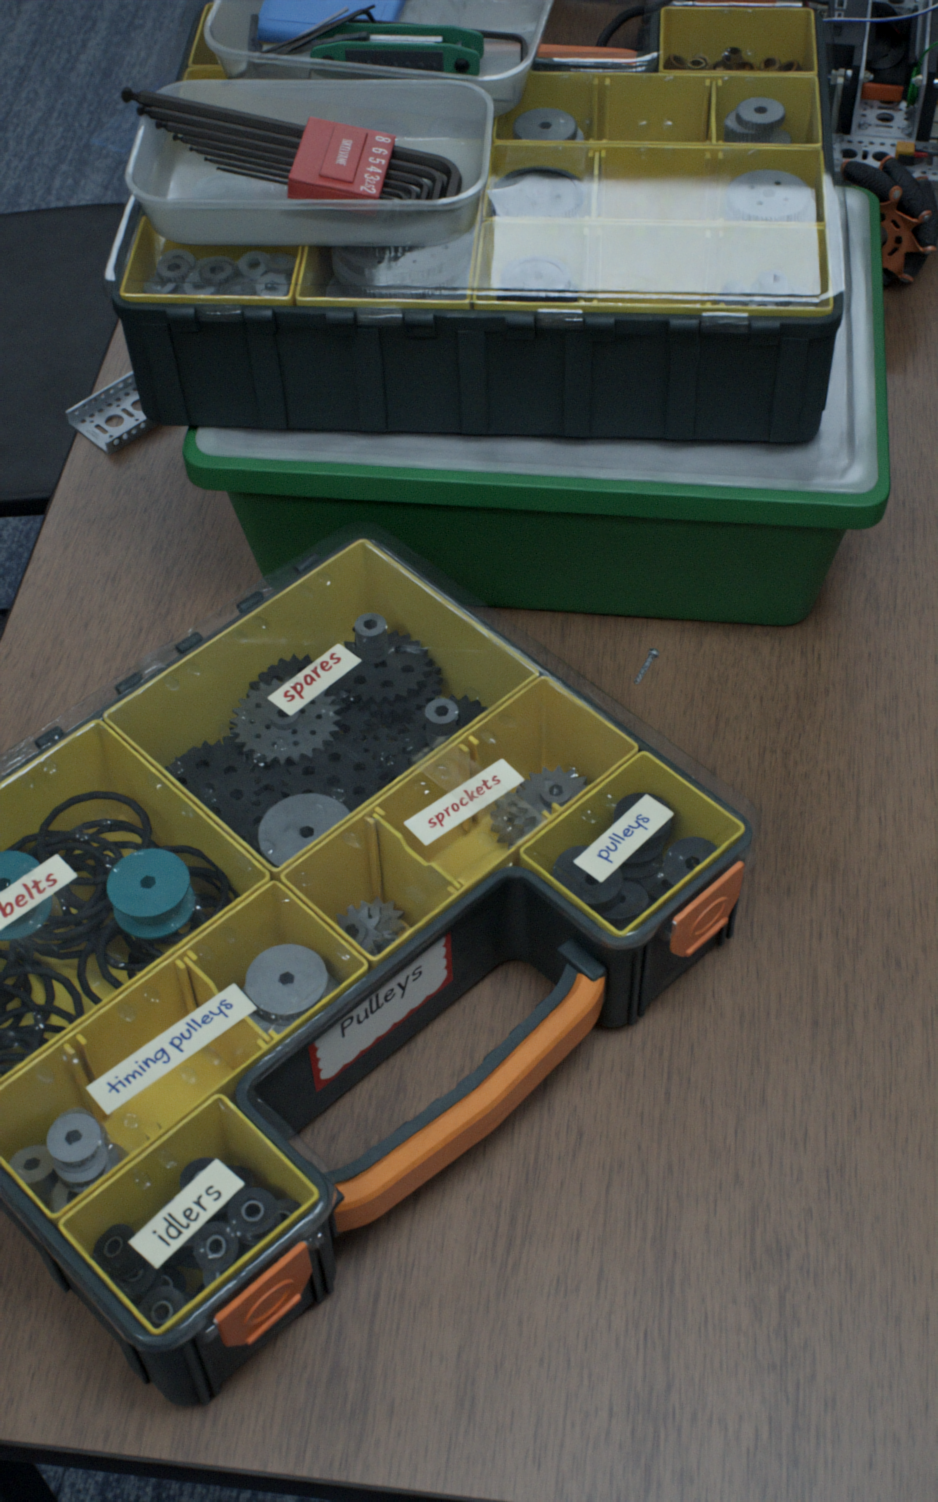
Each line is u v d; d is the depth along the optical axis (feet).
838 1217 3.176
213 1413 2.998
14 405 5.883
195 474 3.695
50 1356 3.061
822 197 3.591
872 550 4.124
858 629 3.984
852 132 4.664
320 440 3.822
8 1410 3.009
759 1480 2.914
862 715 3.841
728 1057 3.367
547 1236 3.167
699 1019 3.416
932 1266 3.119
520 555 3.865
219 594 4.090
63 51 9.817
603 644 3.975
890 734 3.809
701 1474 2.922
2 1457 3.028
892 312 4.615
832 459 3.719
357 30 3.797
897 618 4.000
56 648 4.005
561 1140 3.275
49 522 4.238
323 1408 2.999
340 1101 3.332
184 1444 2.969
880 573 4.082
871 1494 2.897
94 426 4.421
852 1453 2.936
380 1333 3.072
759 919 3.544
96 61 9.752
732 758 3.781
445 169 3.596
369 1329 3.076
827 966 3.478
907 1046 3.372
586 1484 2.917
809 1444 2.946
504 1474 2.929
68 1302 3.116
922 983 3.451
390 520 3.810
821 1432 2.957
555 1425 2.973
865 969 3.472
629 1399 2.996
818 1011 3.420
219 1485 2.998
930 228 4.498
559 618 4.023
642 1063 3.364
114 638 4.019
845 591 4.052
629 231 3.566
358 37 3.742
